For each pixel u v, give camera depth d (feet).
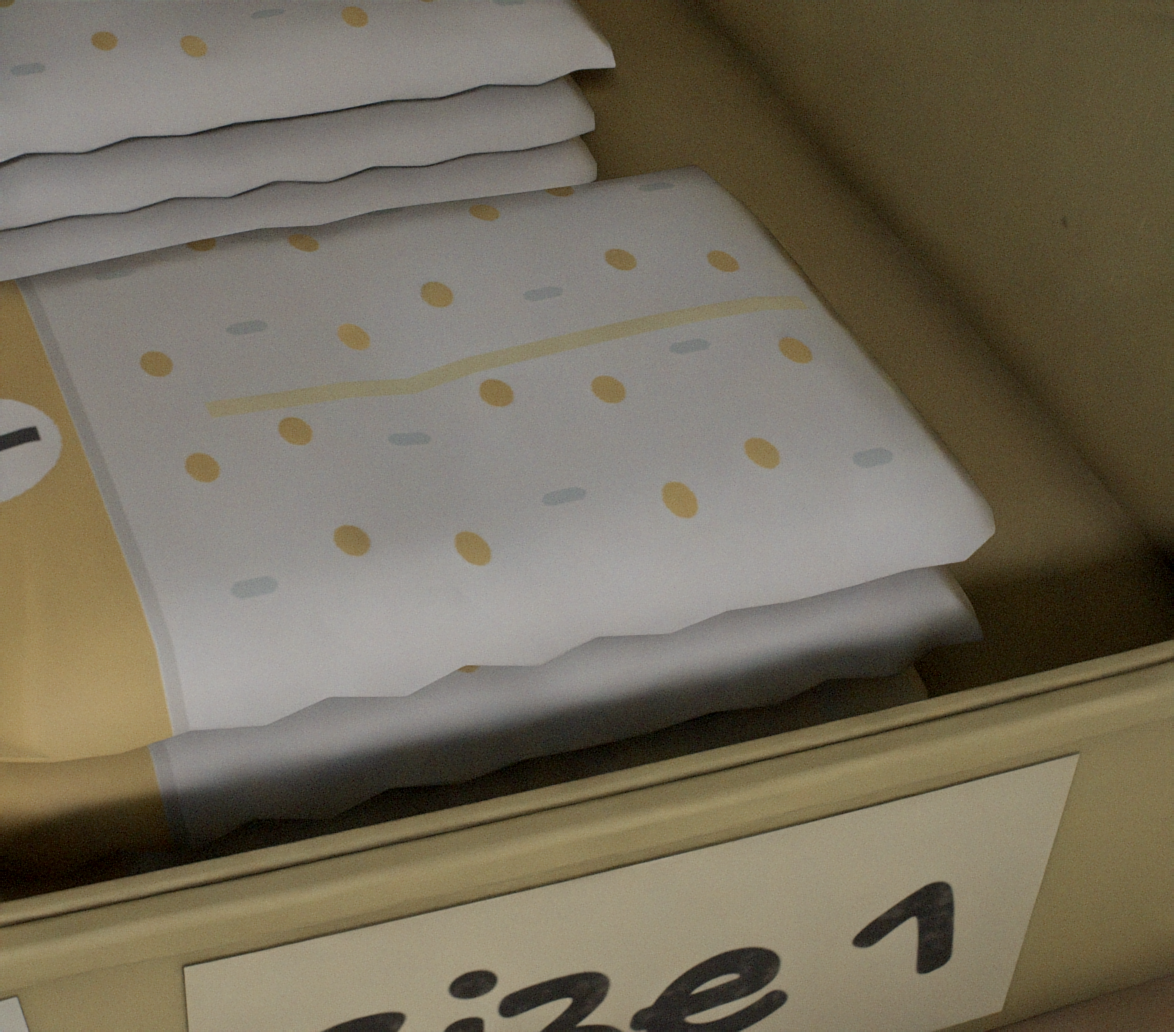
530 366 1.151
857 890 0.944
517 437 1.110
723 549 1.074
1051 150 1.336
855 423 1.130
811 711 1.143
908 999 1.009
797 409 1.133
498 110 1.460
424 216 1.248
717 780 0.859
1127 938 1.049
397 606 1.023
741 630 1.098
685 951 0.928
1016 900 0.992
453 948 0.874
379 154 1.439
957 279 1.469
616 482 1.086
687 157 1.593
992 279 1.428
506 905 0.870
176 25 1.394
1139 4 1.223
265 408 1.113
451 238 1.230
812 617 1.112
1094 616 1.261
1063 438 1.381
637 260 1.224
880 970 0.987
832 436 1.121
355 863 0.816
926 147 1.475
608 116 1.628
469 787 1.091
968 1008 1.033
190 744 1.016
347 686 1.015
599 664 1.074
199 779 1.014
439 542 1.048
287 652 1.007
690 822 0.853
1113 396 1.322
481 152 1.460
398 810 1.079
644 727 1.081
